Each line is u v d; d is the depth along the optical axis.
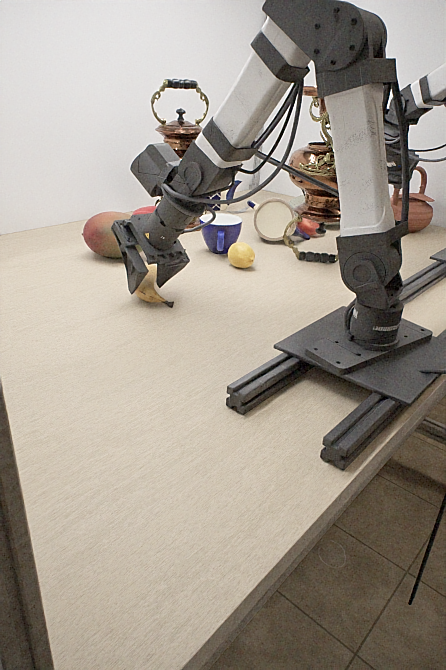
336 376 0.679
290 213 1.187
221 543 0.425
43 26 1.099
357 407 0.563
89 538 0.424
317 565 1.396
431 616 1.282
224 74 1.550
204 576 0.397
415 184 1.470
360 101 0.554
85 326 0.777
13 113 1.111
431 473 1.755
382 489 1.672
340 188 0.605
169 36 1.352
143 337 0.753
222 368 0.683
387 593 1.332
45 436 0.539
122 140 1.349
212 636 0.358
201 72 1.478
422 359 0.659
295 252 1.112
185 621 0.364
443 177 1.413
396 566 1.408
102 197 1.361
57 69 1.152
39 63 1.118
